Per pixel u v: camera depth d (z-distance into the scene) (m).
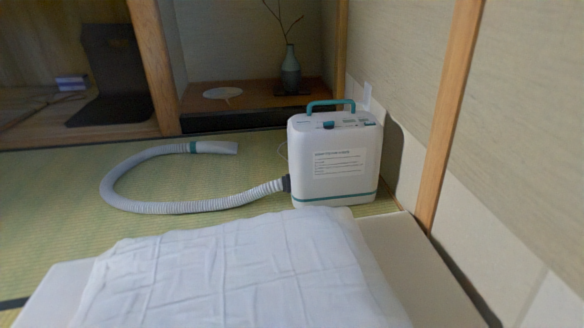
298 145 0.937
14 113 1.733
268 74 2.073
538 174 0.539
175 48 1.708
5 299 0.776
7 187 1.164
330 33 1.797
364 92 1.329
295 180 1.004
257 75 2.060
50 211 1.052
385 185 1.193
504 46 0.585
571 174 0.482
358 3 1.319
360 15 1.310
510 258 0.619
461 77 0.696
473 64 0.672
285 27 1.959
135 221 1.016
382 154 1.219
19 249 0.911
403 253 0.815
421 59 0.876
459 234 0.777
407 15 0.928
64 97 1.925
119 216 1.035
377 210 1.085
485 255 0.690
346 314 0.532
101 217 1.030
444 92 0.764
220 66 1.980
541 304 0.558
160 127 1.512
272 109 1.628
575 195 0.479
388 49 1.078
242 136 1.552
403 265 0.784
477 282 0.725
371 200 1.095
